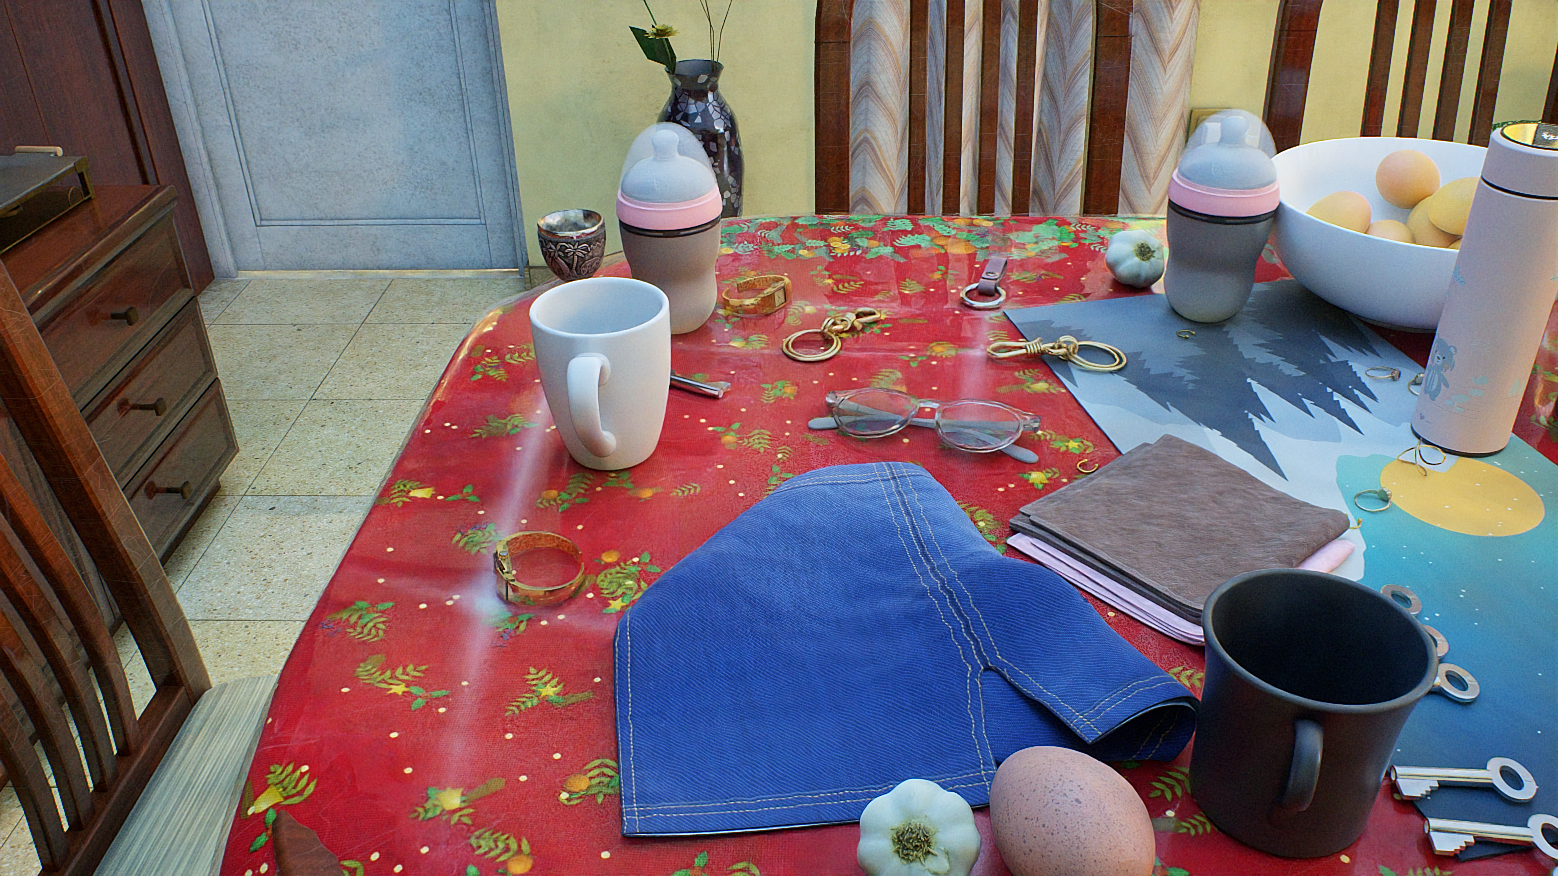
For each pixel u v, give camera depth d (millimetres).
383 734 605
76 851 898
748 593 674
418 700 627
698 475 798
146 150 2672
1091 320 967
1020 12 1296
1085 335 946
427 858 538
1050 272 1050
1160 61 2436
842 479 758
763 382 898
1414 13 1300
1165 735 579
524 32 2531
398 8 2667
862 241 1113
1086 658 595
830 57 1307
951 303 1003
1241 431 824
